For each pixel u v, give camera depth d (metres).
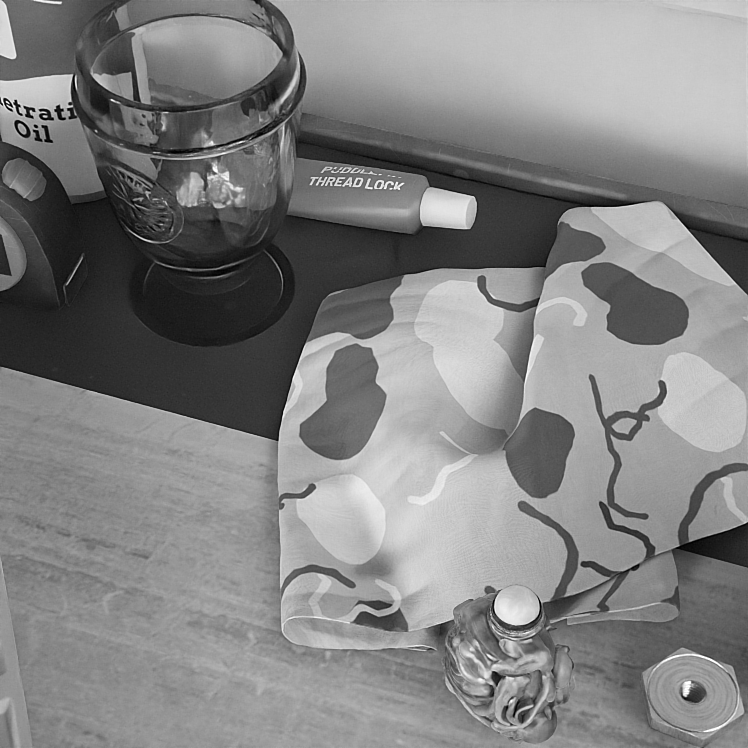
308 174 0.747
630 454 0.633
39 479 0.645
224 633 0.595
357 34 0.807
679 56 0.753
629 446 0.634
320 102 0.842
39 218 0.677
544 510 0.604
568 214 0.727
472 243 0.735
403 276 0.695
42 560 0.619
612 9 0.749
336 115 0.843
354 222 0.735
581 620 0.588
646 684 0.563
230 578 0.612
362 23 0.801
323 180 0.740
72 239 0.701
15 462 0.651
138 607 0.603
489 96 0.803
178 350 0.693
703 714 0.555
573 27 0.762
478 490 0.602
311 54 0.824
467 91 0.806
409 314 0.674
